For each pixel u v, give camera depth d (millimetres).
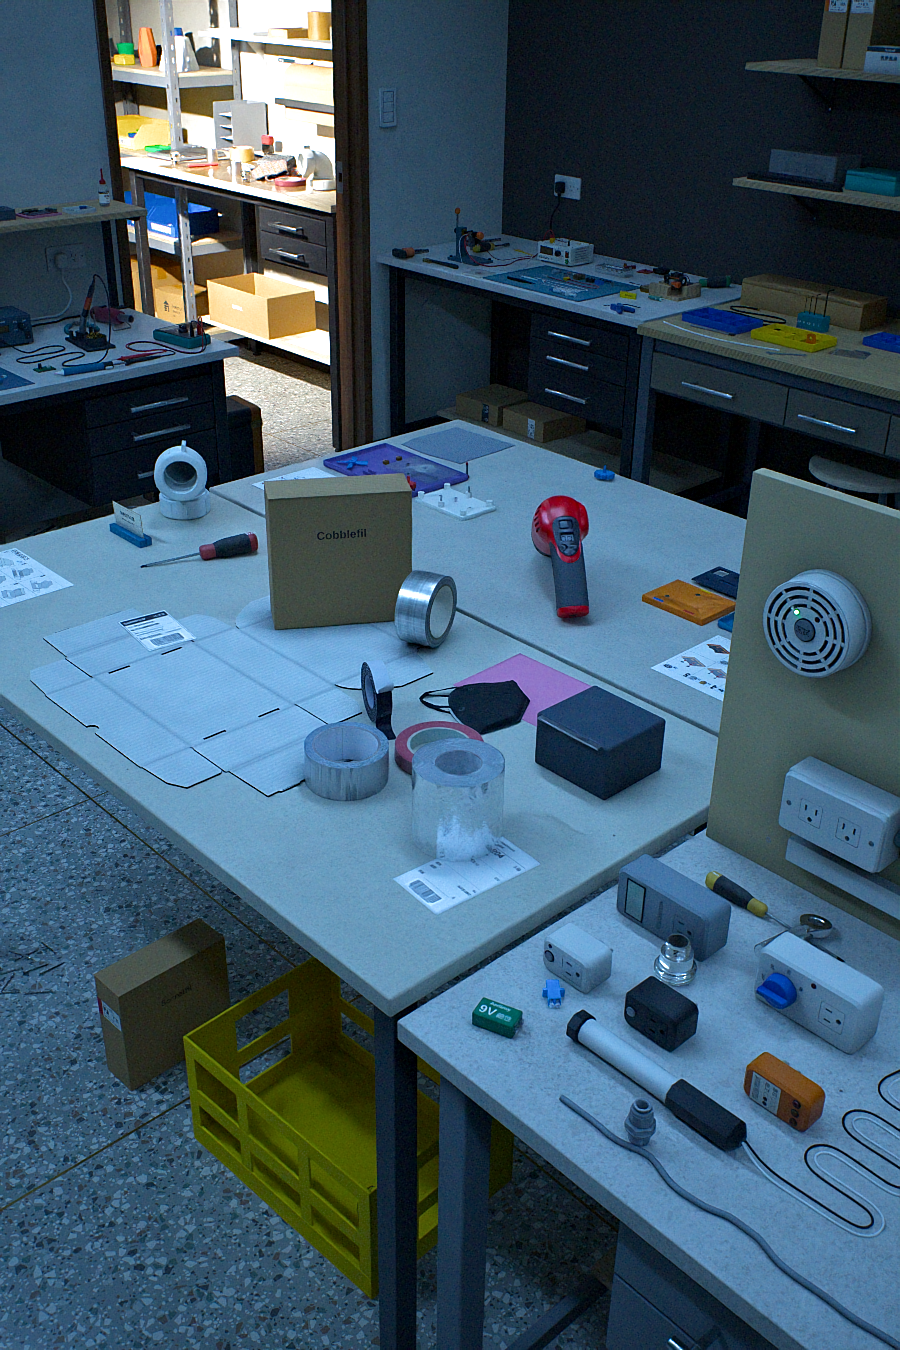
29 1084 2250
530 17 4519
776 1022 1328
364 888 1472
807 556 1366
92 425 3390
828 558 1348
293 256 4793
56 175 3705
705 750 1737
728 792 1554
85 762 1696
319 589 1993
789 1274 1071
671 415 4187
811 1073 1268
